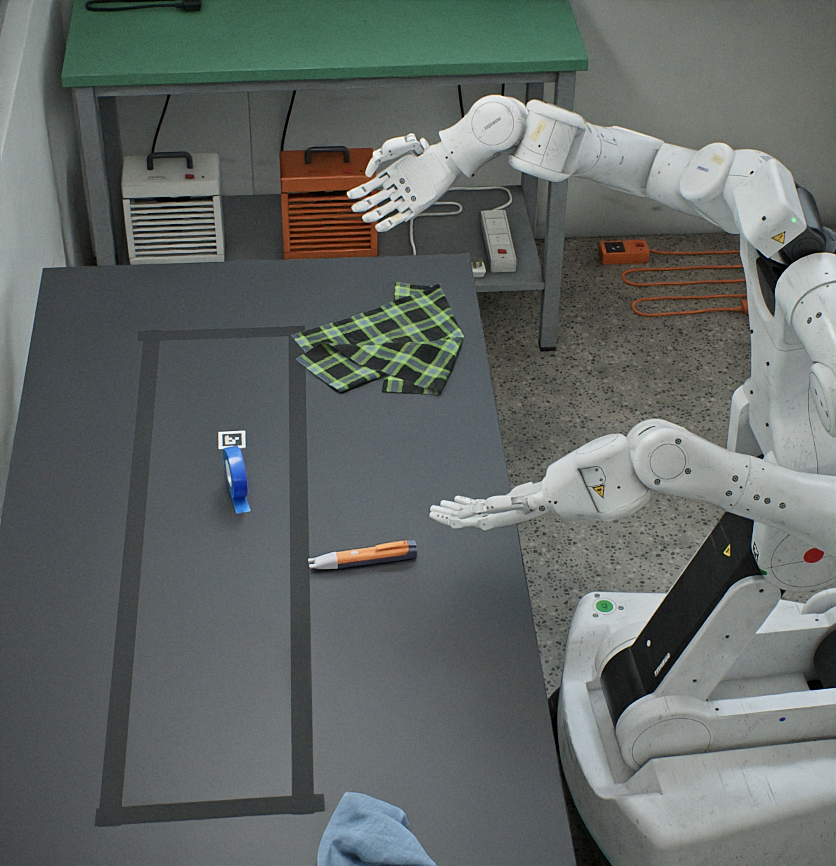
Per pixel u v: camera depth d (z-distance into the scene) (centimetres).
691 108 433.1
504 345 418.2
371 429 272.2
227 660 233.9
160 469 264.4
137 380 281.6
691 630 262.6
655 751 271.7
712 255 449.0
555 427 394.1
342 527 254.5
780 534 245.3
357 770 219.4
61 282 303.1
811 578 251.9
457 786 217.5
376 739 223.4
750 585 255.9
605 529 367.6
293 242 405.8
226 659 234.0
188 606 241.8
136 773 218.8
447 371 282.8
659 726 268.0
